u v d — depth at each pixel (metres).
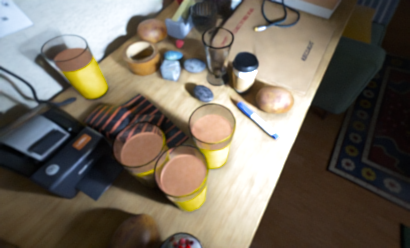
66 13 0.599
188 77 0.683
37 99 0.569
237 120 0.601
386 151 1.540
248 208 0.482
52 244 0.452
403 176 1.454
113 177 0.482
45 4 0.560
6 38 0.533
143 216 0.423
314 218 1.315
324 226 1.294
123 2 0.727
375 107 1.733
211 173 0.522
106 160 0.502
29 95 0.606
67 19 0.606
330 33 0.775
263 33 0.775
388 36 2.174
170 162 0.415
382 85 1.850
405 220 1.331
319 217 1.318
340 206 1.352
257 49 0.732
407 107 1.734
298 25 0.798
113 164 0.498
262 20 0.813
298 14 0.821
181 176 0.401
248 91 0.656
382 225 1.309
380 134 1.609
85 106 0.622
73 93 0.646
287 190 1.397
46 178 0.433
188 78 0.681
